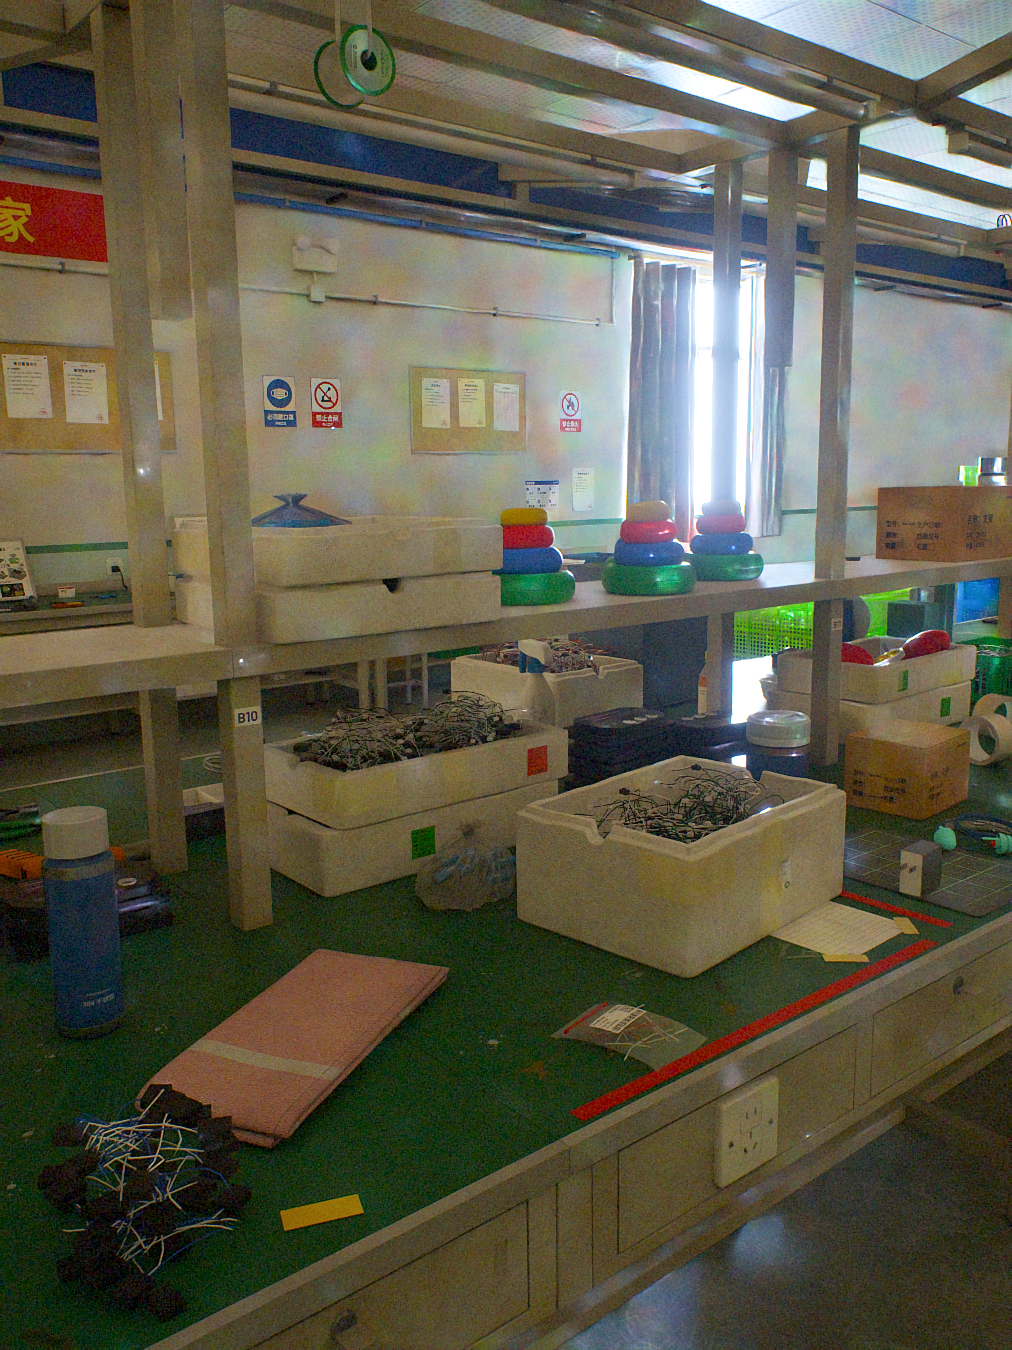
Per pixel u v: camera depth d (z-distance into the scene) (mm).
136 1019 1169
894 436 10149
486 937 1364
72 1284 783
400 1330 846
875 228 2720
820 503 2077
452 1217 860
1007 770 2085
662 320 8053
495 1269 902
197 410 6016
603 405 7864
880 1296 1796
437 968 1229
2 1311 759
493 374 7213
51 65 2018
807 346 9208
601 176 2125
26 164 5268
